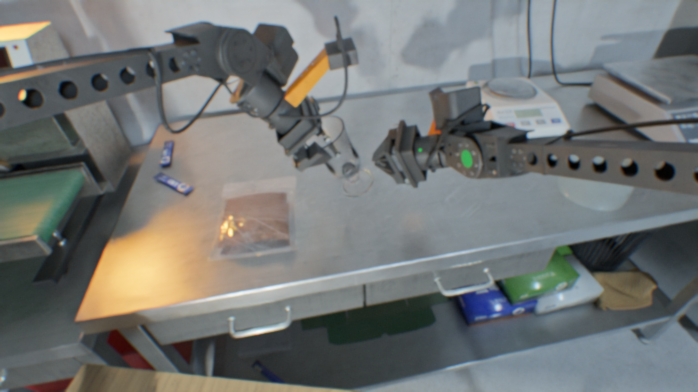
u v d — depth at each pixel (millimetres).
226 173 842
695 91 822
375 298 729
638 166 284
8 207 649
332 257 635
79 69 294
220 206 753
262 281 602
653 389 1165
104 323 571
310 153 550
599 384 1186
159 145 953
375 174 814
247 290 590
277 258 639
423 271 646
